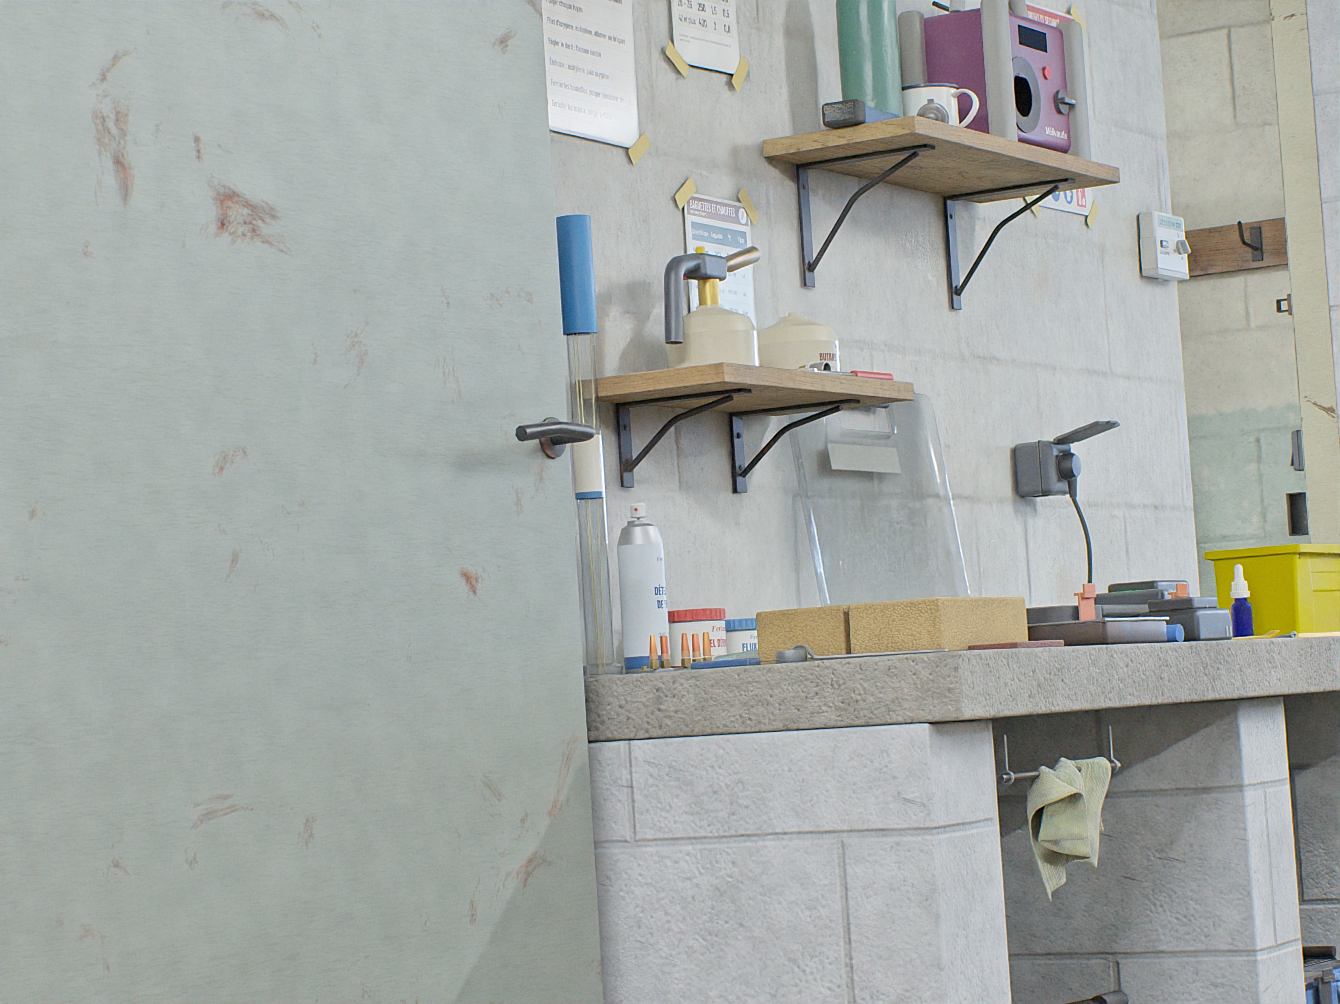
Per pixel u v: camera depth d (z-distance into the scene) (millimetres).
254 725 3104
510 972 3377
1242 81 6542
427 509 3336
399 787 3263
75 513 2942
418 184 3370
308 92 3245
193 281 3090
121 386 3002
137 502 3005
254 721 3104
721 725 3519
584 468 3739
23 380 2905
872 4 4320
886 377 4104
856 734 3436
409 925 3257
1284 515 6477
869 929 3423
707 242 4114
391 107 3346
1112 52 5239
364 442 3267
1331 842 4894
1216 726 4117
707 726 3528
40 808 2877
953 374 4671
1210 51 6576
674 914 3544
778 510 4215
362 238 3291
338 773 3193
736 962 3504
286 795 3131
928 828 3391
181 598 3040
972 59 4494
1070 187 4675
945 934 3388
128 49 3048
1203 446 6566
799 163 4318
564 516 3518
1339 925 4885
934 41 4524
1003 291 4829
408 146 3362
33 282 2925
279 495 3160
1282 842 4184
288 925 3117
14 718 2862
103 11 3026
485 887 3357
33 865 2865
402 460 3311
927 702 3394
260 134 3183
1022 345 4868
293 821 3135
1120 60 5264
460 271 3412
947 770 3423
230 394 3117
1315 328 6204
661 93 4065
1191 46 6598
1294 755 4927
